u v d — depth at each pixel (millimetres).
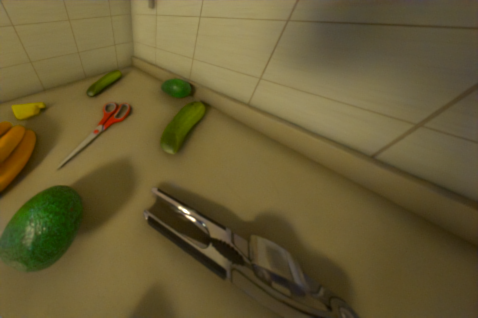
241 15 282
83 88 514
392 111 186
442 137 166
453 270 148
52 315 137
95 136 316
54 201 165
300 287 128
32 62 461
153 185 230
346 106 215
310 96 243
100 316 136
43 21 433
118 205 210
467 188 164
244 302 138
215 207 202
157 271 157
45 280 155
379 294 138
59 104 436
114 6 532
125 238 180
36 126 359
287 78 259
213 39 344
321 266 154
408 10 157
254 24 271
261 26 263
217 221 189
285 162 252
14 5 384
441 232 171
